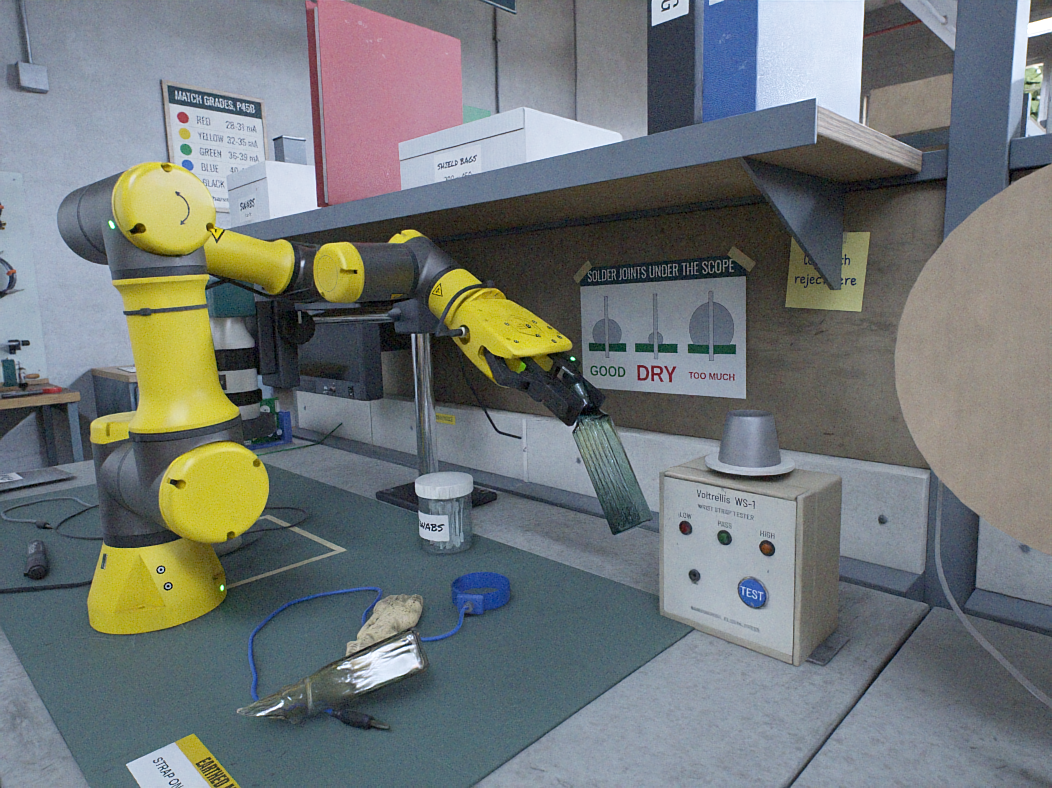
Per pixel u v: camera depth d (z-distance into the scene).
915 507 0.737
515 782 0.450
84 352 3.117
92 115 3.072
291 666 0.596
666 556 0.658
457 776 0.453
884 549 0.765
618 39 5.709
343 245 0.696
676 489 0.641
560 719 0.510
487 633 0.644
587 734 0.497
